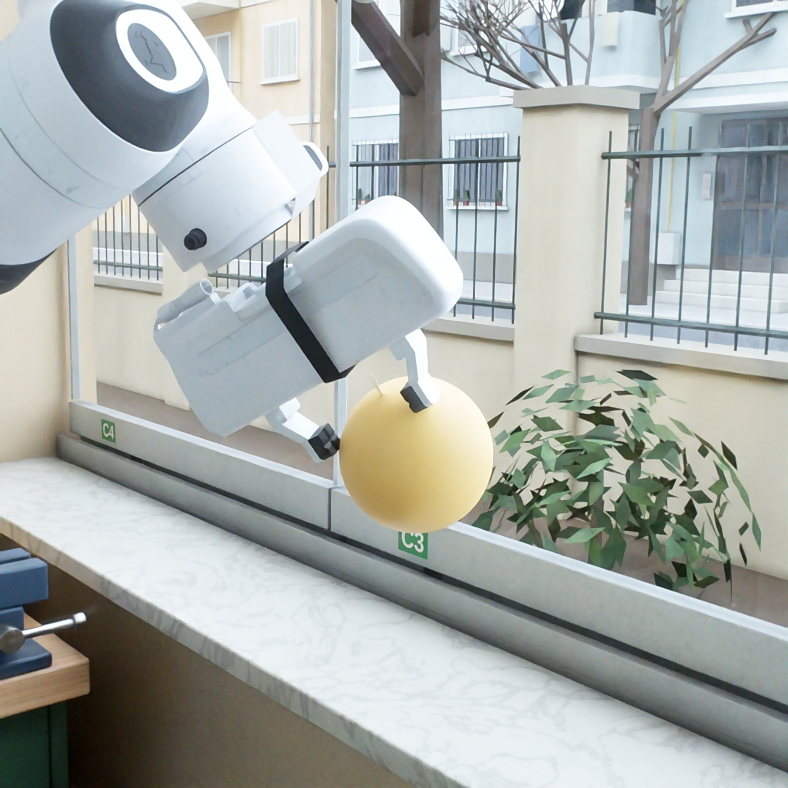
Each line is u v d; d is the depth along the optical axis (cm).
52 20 52.6
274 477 114.9
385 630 91.7
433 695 79.5
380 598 99.2
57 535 116.5
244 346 68.7
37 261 60.2
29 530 118.1
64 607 134.4
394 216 62.6
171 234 63.9
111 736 127.2
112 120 52.7
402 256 61.7
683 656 77.1
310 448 71.1
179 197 62.4
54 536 116.1
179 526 120.5
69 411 153.0
